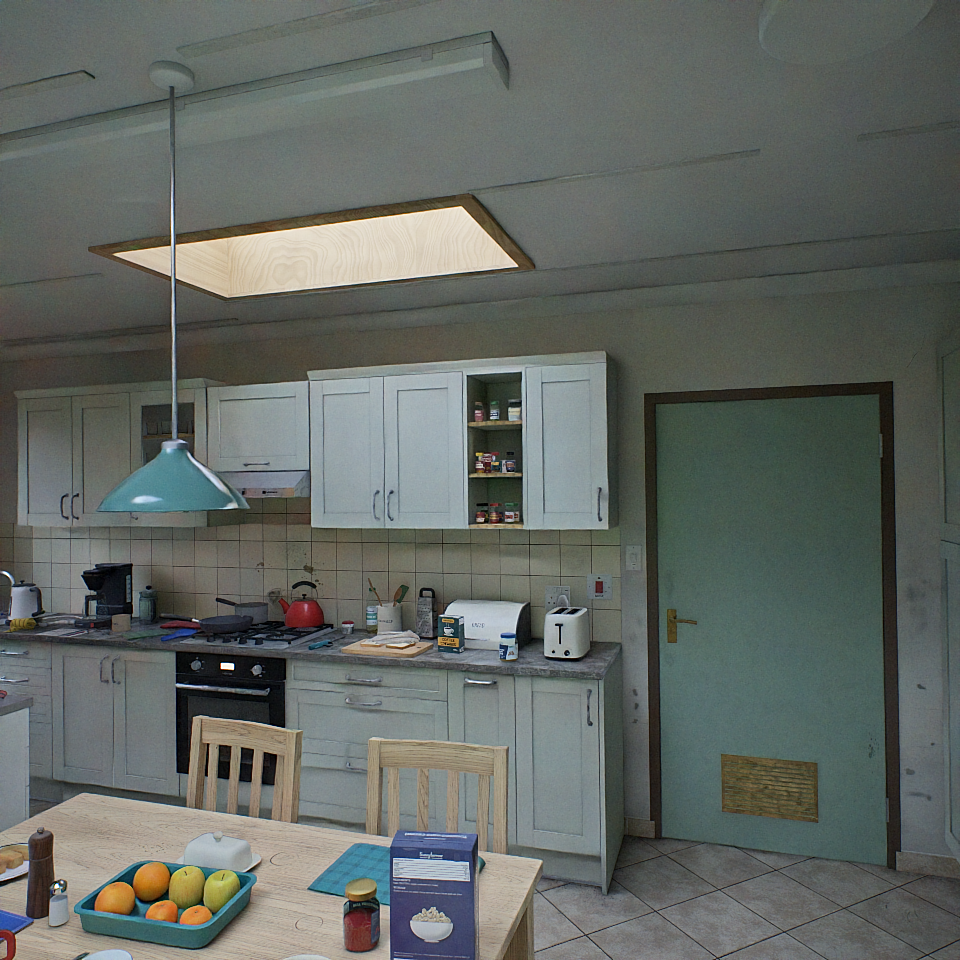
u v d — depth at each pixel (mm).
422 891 1380
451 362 3434
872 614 3205
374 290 3440
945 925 2769
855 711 3223
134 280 3228
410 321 3873
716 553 3404
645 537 3507
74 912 1591
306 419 3695
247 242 3429
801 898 2960
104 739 3785
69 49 1534
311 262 3325
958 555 2866
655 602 3484
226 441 3849
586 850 3023
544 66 1618
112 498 1501
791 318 3315
